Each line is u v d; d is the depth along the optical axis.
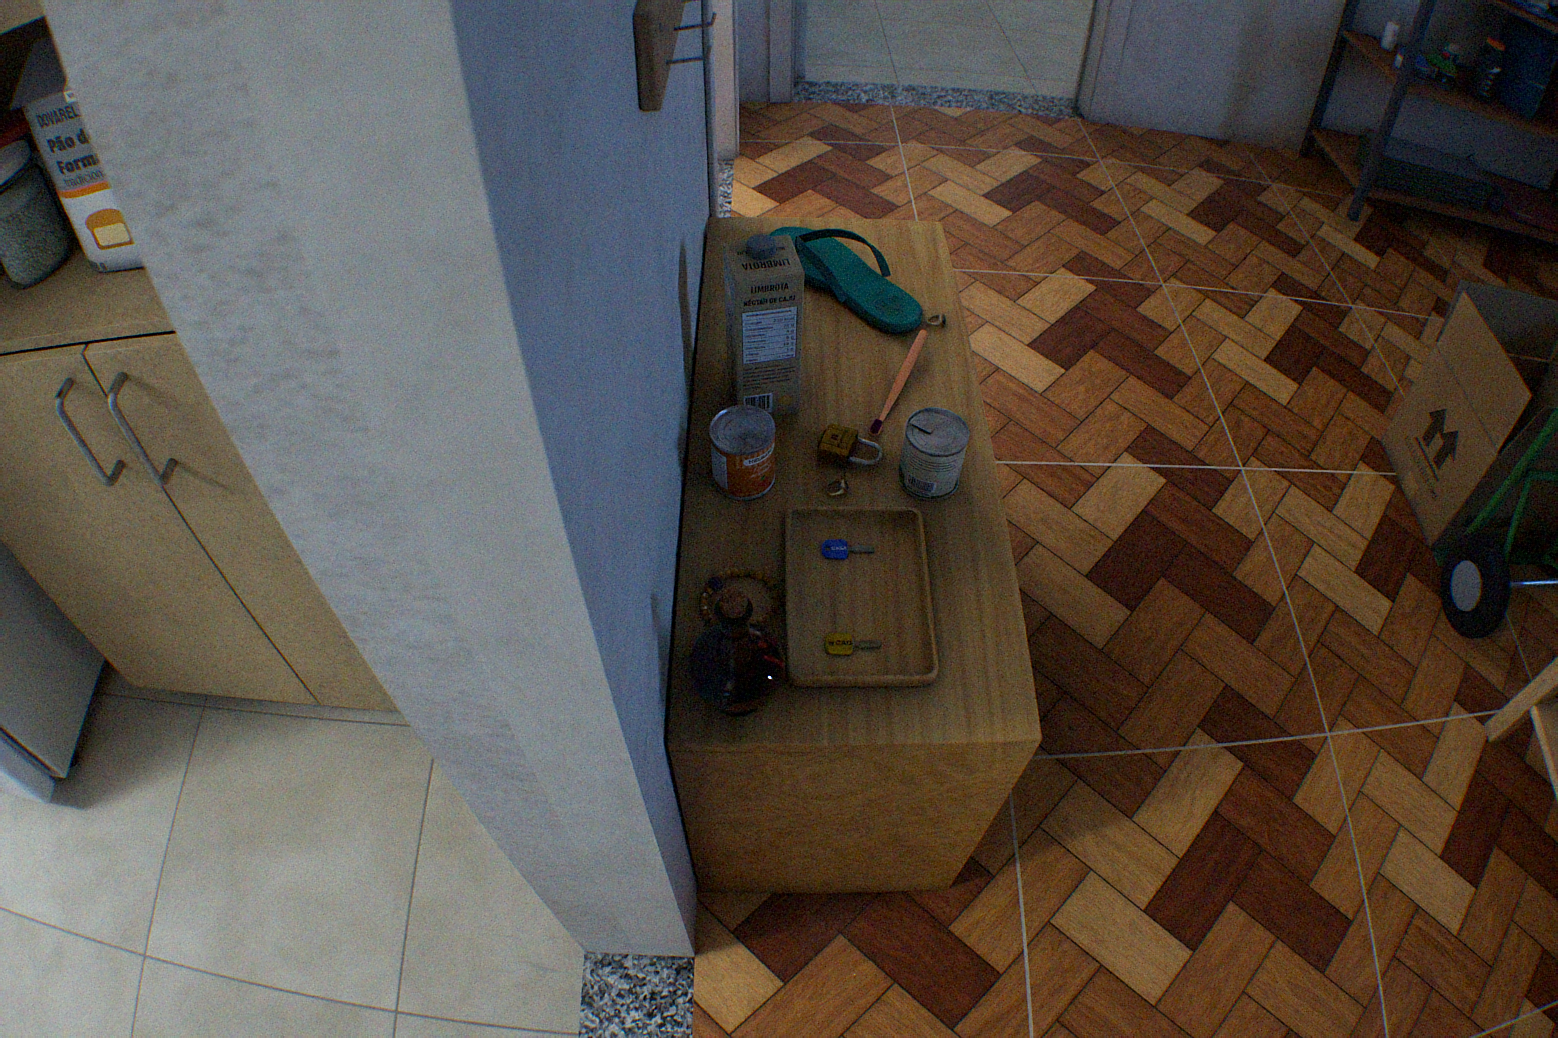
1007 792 0.924
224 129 0.256
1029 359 1.872
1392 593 1.499
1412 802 1.238
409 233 0.296
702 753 0.841
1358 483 1.669
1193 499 1.642
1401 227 2.327
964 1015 1.101
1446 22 2.058
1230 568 1.543
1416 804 1.235
